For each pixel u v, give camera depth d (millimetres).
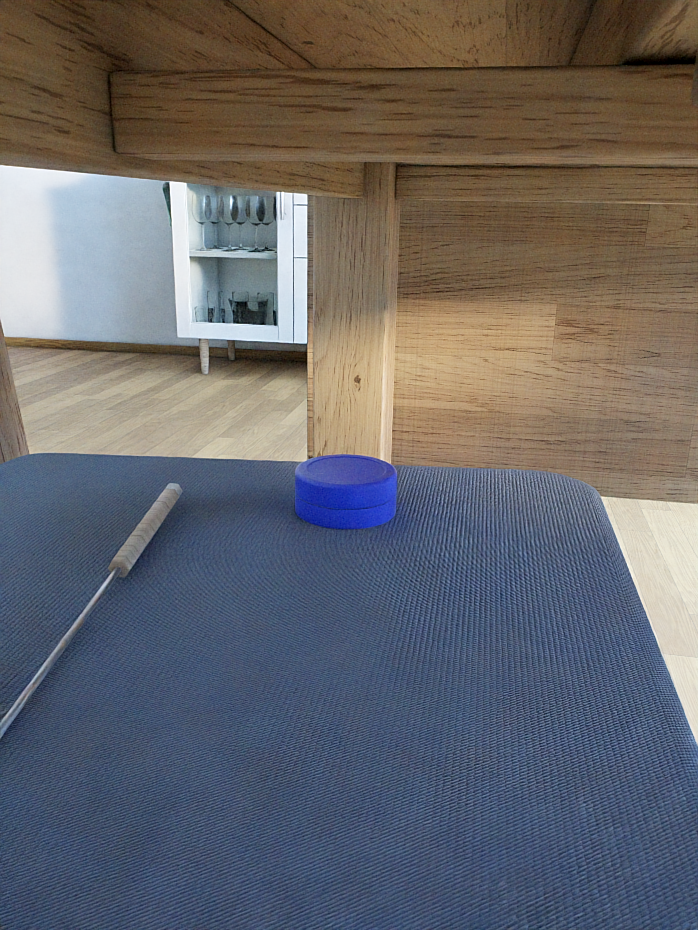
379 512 410
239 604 327
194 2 298
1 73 190
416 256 822
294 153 235
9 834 206
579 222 783
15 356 3343
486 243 805
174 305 3402
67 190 3336
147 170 270
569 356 824
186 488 461
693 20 172
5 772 228
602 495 862
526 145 222
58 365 3173
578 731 251
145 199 3285
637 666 289
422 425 877
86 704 260
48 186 3347
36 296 3511
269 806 217
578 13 346
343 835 208
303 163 474
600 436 843
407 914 185
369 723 253
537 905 188
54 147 214
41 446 2105
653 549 1529
